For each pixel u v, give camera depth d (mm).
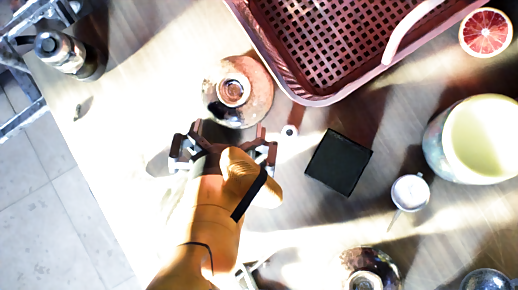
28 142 1992
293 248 874
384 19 881
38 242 1962
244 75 847
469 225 844
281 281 873
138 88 924
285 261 875
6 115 2010
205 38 916
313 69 890
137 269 903
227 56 909
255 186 598
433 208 852
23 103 2005
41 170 1979
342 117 879
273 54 790
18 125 1707
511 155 700
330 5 890
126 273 1914
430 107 863
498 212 840
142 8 933
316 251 870
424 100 865
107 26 939
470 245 842
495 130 704
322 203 874
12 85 2015
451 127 711
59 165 1972
